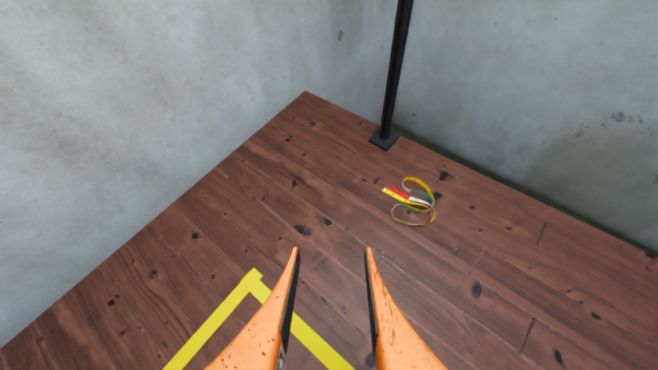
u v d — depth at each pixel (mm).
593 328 447
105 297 547
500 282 498
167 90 598
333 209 611
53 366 487
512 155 1414
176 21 541
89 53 463
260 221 611
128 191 651
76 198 568
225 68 680
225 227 610
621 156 1091
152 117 603
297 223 600
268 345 136
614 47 888
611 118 1026
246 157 719
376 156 682
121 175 617
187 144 710
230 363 128
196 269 563
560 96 1086
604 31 877
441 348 451
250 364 127
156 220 637
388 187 626
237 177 685
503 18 1030
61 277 633
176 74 595
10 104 422
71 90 470
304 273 538
